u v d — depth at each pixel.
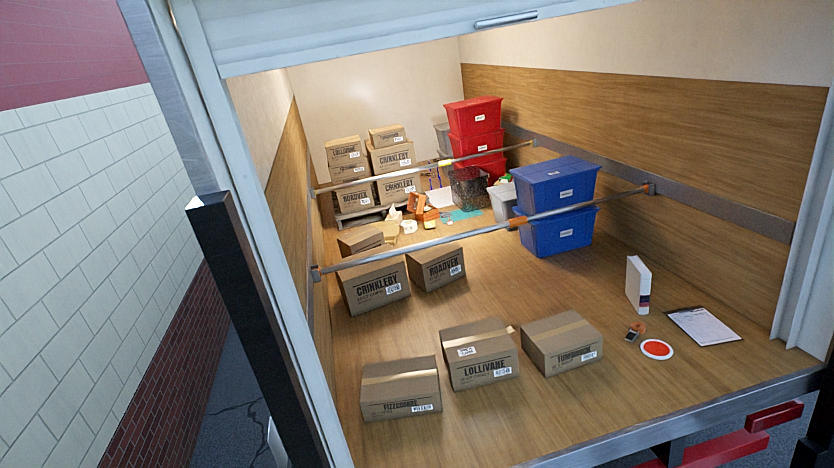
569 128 3.644
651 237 2.978
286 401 1.269
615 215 3.314
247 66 1.127
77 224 2.728
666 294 2.672
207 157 1.074
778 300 2.119
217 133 1.178
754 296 2.308
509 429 1.985
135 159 3.738
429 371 2.209
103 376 2.616
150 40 0.940
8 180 2.261
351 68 5.604
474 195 4.270
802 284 1.986
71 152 2.857
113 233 3.107
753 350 2.174
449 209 4.476
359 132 5.941
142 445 2.834
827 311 1.973
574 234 3.271
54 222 2.524
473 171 4.385
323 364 2.141
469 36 5.355
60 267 2.480
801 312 2.060
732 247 2.365
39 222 2.405
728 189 2.301
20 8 2.722
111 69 3.722
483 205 4.341
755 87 2.032
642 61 2.680
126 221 3.327
